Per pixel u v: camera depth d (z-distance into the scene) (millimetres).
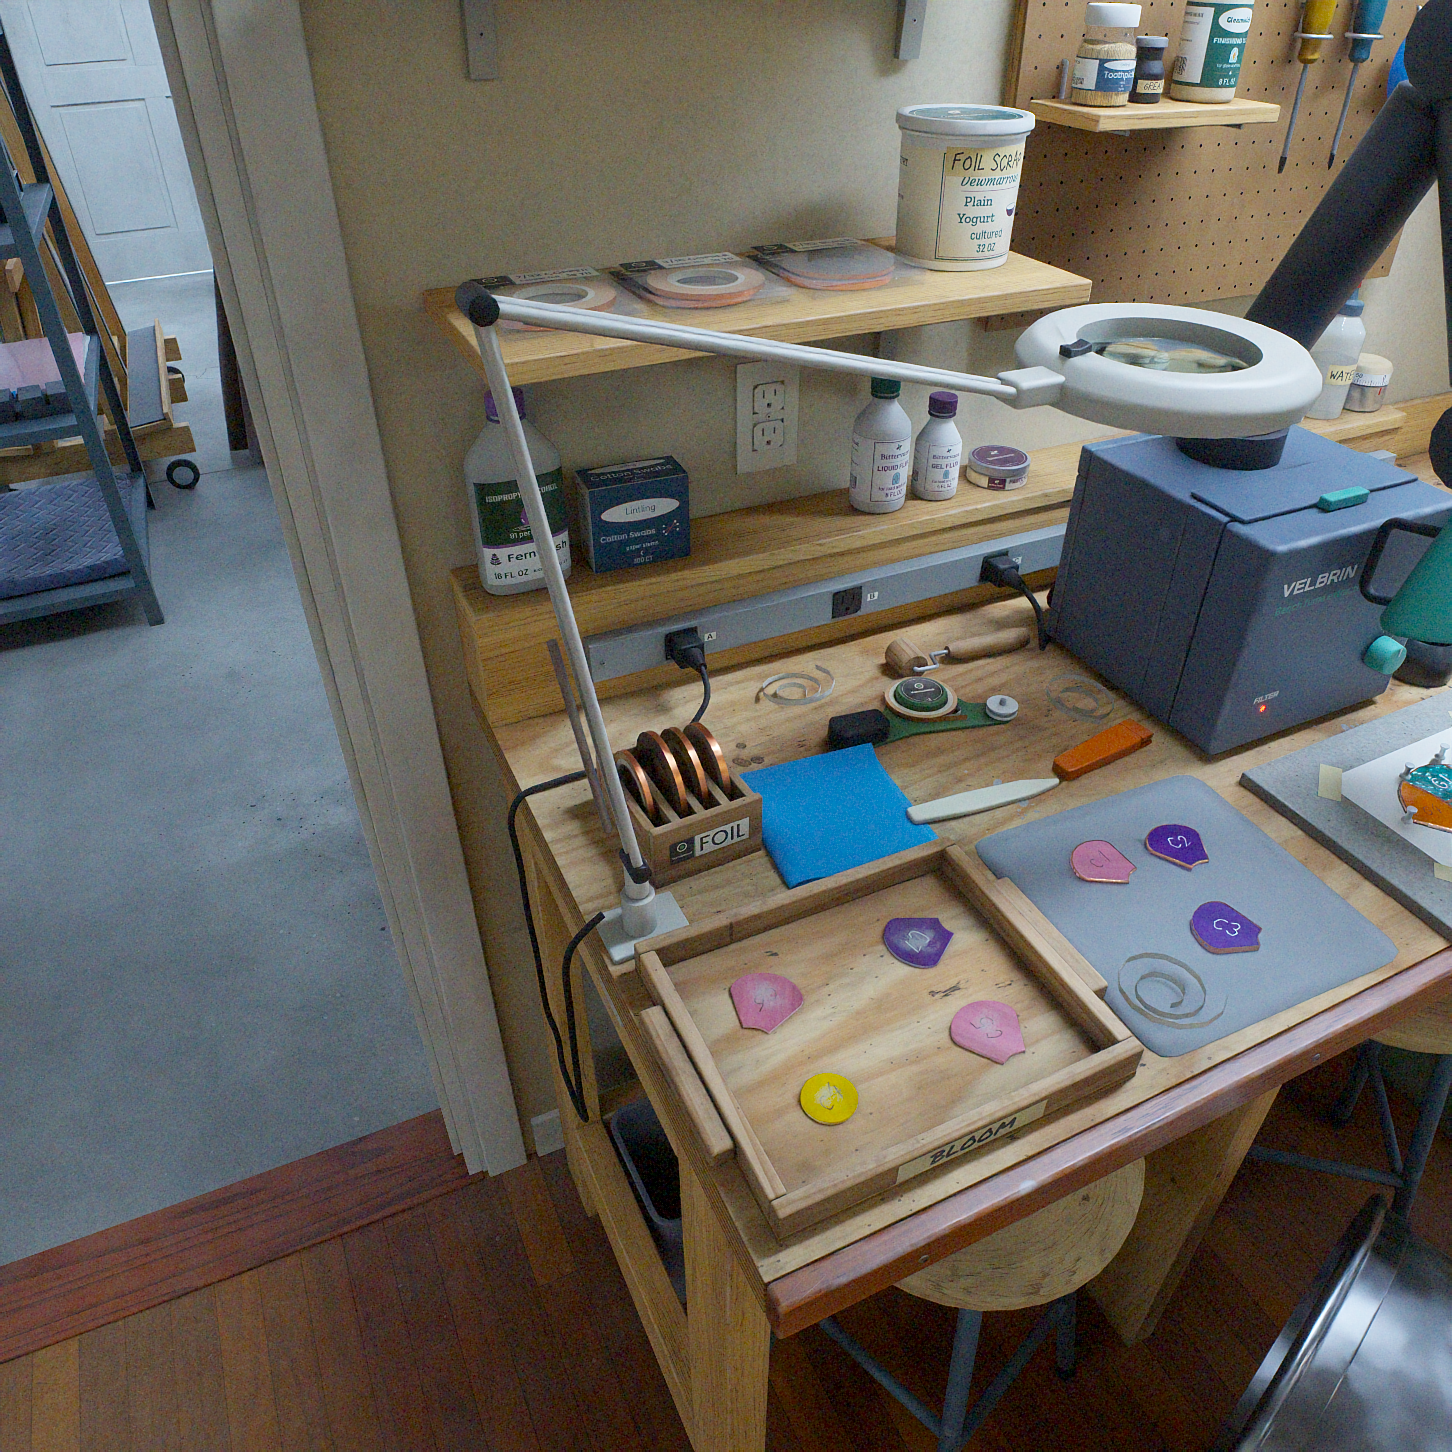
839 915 831
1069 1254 914
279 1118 1635
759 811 870
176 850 2112
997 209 898
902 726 1028
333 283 838
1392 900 849
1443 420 789
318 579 979
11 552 2824
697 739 905
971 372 1166
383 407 921
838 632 1156
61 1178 1549
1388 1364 883
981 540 1173
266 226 796
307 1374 1339
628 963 800
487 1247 1476
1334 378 1313
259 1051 1734
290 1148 1595
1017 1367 1158
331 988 1839
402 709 1074
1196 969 792
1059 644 1153
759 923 808
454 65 804
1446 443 791
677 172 919
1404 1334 902
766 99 916
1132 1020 755
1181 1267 1258
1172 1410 1305
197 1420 1292
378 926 1954
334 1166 1568
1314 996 772
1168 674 1003
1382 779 951
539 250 905
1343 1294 917
